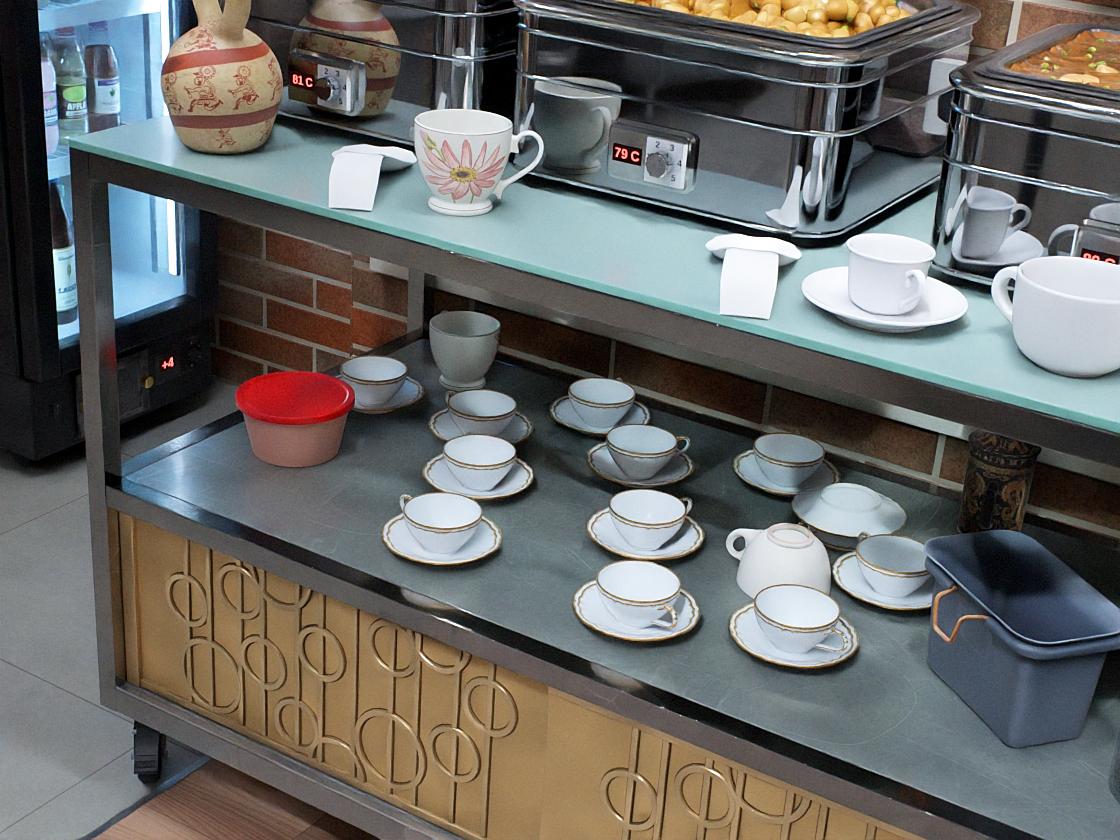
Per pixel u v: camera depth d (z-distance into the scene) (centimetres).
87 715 236.0
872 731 168.9
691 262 165.0
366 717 197.9
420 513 198.2
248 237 327.2
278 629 201.9
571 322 245.5
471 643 181.9
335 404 214.1
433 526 198.7
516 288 163.6
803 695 174.0
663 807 176.0
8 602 261.7
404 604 185.6
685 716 169.3
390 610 186.9
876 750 165.9
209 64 182.6
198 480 209.4
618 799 179.1
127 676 219.6
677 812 175.2
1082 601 169.6
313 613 197.7
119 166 187.7
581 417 229.5
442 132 168.8
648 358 242.4
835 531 200.1
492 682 185.2
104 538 210.0
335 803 202.4
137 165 186.4
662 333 156.2
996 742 168.5
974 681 171.8
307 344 328.3
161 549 208.9
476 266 165.4
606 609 185.9
